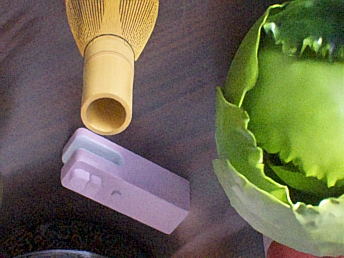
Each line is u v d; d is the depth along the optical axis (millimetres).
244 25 524
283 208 407
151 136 589
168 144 595
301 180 435
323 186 433
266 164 519
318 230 410
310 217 404
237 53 451
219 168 440
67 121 574
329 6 434
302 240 422
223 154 443
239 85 429
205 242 676
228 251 686
